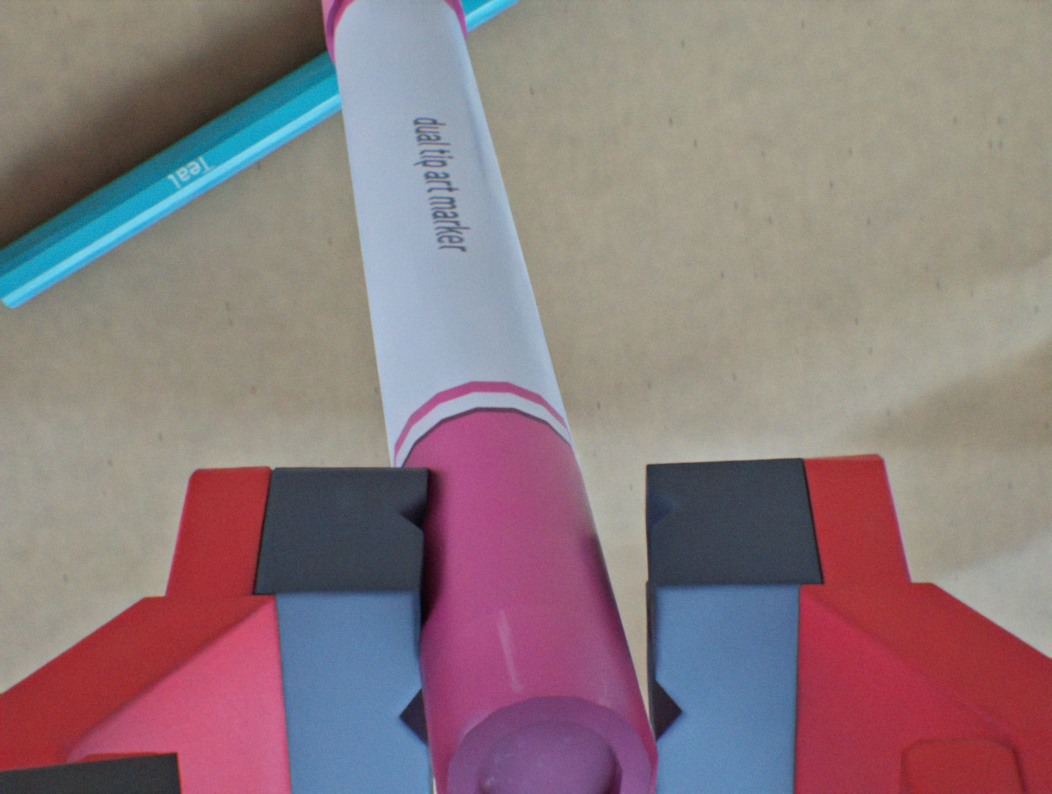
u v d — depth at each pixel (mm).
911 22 374
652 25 370
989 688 152
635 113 373
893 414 391
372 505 173
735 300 383
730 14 371
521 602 160
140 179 361
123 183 362
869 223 382
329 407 380
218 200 369
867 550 167
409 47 249
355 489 175
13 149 364
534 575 163
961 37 375
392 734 169
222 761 163
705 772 171
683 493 173
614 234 378
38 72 361
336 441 382
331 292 375
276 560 168
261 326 375
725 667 167
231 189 369
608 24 369
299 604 165
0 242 367
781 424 389
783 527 169
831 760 166
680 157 376
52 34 360
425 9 260
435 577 168
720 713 169
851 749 163
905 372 389
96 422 376
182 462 380
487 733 153
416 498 174
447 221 212
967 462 394
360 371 379
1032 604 402
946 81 377
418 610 165
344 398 380
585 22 368
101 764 135
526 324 199
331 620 165
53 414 375
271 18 363
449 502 174
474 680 155
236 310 374
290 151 369
